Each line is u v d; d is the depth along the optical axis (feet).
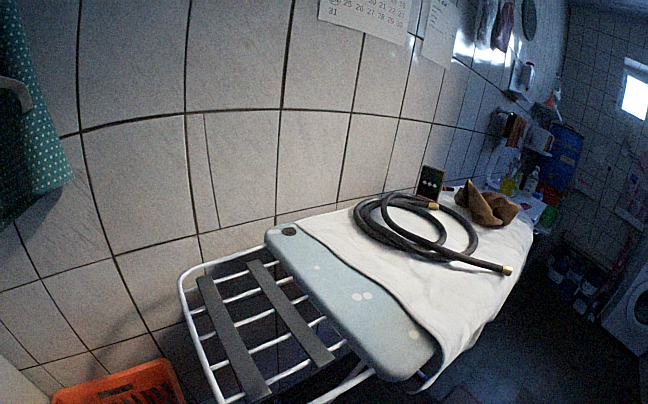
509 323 4.755
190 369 1.824
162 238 1.206
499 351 4.101
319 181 1.718
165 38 0.733
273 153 1.395
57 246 0.789
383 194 2.249
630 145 3.733
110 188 0.903
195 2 0.709
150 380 1.400
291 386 3.251
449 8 1.506
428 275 1.289
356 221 1.610
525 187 3.893
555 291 5.911
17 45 0.247
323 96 1.386
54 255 0.788
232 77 1.027
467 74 2.113
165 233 1.205
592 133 4.839
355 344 0.916
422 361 0.864
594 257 5.000
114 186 0.914
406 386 3.461
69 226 0.811
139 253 1.148
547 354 3.990
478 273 1.319
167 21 0.691
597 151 4.863
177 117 0.968
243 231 1.538
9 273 0.583
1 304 0.556
